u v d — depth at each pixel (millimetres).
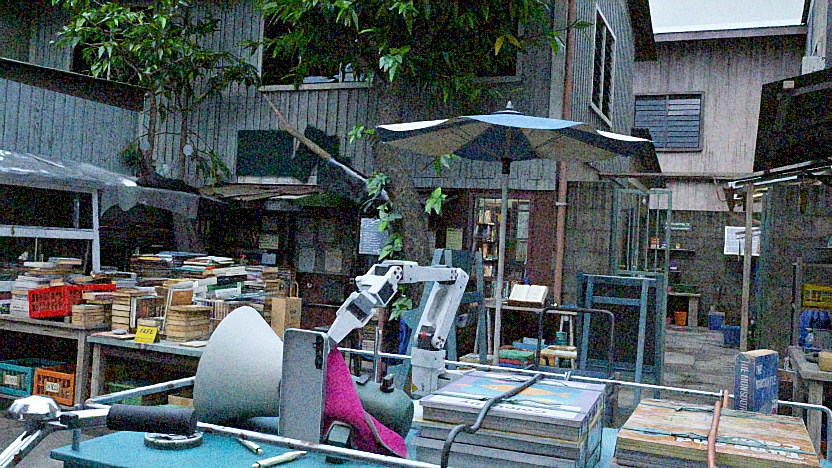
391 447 1049
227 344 1137
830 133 4818
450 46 6984
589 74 8674
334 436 1021
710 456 807
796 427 975
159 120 9495
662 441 861
